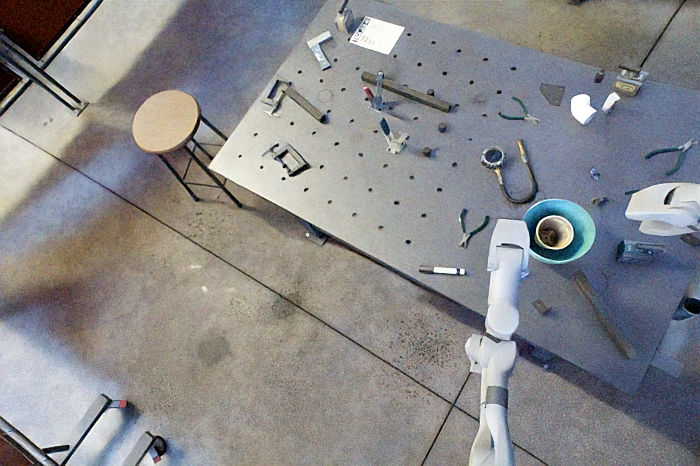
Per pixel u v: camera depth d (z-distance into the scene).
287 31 3.003
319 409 2.156
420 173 1.512
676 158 1.361
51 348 2.560
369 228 1.482
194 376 2.337
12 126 3.200
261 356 2.300
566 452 1.904
